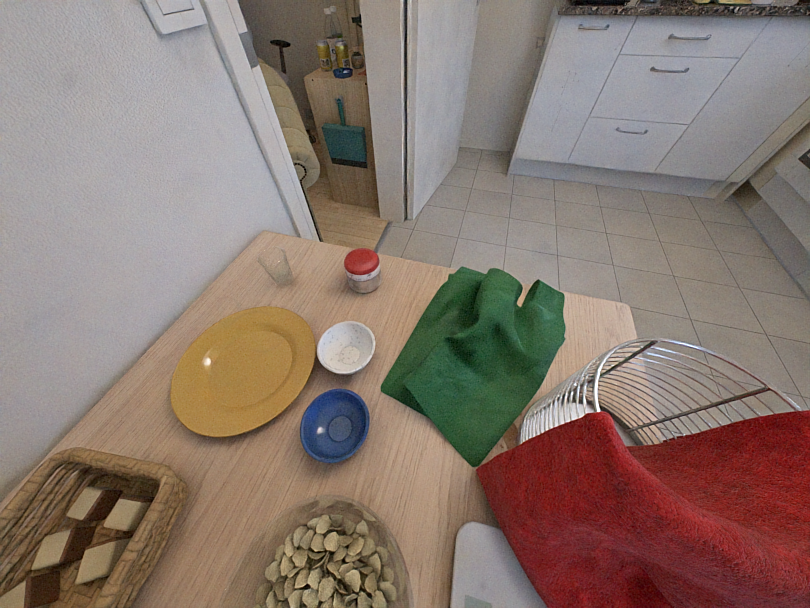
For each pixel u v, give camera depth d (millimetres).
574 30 1434
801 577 137
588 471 188
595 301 458
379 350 412
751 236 1642
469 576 251
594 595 216
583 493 189
